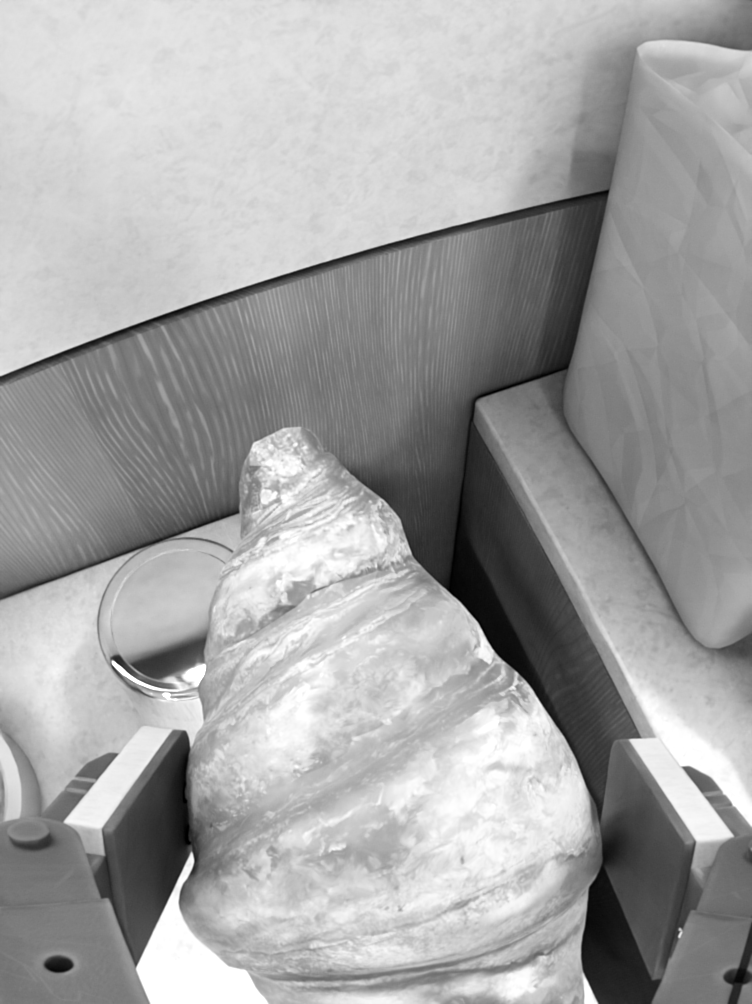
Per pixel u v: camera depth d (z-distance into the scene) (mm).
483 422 436
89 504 386
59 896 68
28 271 261
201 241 285
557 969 107
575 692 435
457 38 249
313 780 101
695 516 328
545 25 254
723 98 277
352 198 296
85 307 287
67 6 187
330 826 94
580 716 440
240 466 411
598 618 374
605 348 352
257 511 122
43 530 387
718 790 105
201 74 227
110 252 271
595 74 281
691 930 57
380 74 252
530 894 96
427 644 109
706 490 313
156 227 271
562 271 380
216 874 100
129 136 235
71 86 211
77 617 411
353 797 96
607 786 121
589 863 105
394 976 97
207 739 111
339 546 115
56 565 417
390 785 96
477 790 96
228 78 232
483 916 93
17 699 387
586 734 439
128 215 261
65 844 79
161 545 285
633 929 97
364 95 257
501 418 432
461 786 96
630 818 107
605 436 385
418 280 348
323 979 97
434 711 105
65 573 427
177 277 295
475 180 310
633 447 364
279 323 338
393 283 344
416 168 294
